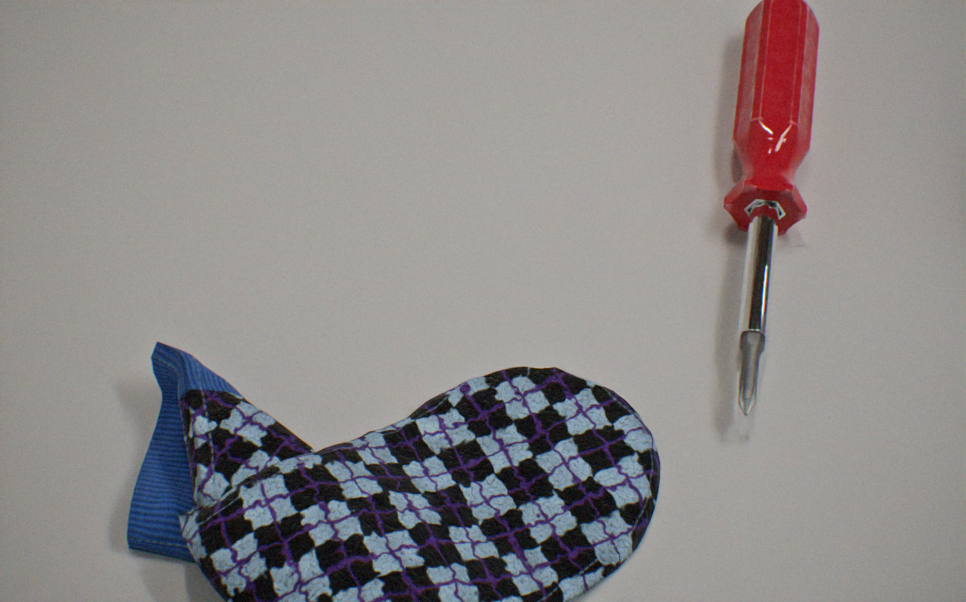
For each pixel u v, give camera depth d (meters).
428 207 0.786
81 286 0.765
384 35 0.842
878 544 0.694
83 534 0.700
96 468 0.716
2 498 0.709
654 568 0.689
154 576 0.690
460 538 0.678
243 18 0.849
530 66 0.830
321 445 0.721
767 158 0.767
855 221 0.779
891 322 0.750
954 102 0.815
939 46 0.834
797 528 0.698
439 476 0.699
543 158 0.800
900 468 0.712
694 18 0.845
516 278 0.765
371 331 0.751
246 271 0.768
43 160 0.803
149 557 0.694
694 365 0.740
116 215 0.786
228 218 0.784
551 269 0.767
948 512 0.701
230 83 0.827
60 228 0.782
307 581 0.650
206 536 0.663
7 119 0.816
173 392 0.724
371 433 0.709
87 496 0.709
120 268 0.770
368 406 0.731
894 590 0.683
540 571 0.678
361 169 0.798
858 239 0.774
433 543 0.668
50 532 0.701
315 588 0.649
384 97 0.821
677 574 0.688
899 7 0.848
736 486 0.708
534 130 0.809
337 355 0.744
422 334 0.750
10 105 0.821
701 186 0.791
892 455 0.715
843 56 0.831
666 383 0.735
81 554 0.695
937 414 0.725
